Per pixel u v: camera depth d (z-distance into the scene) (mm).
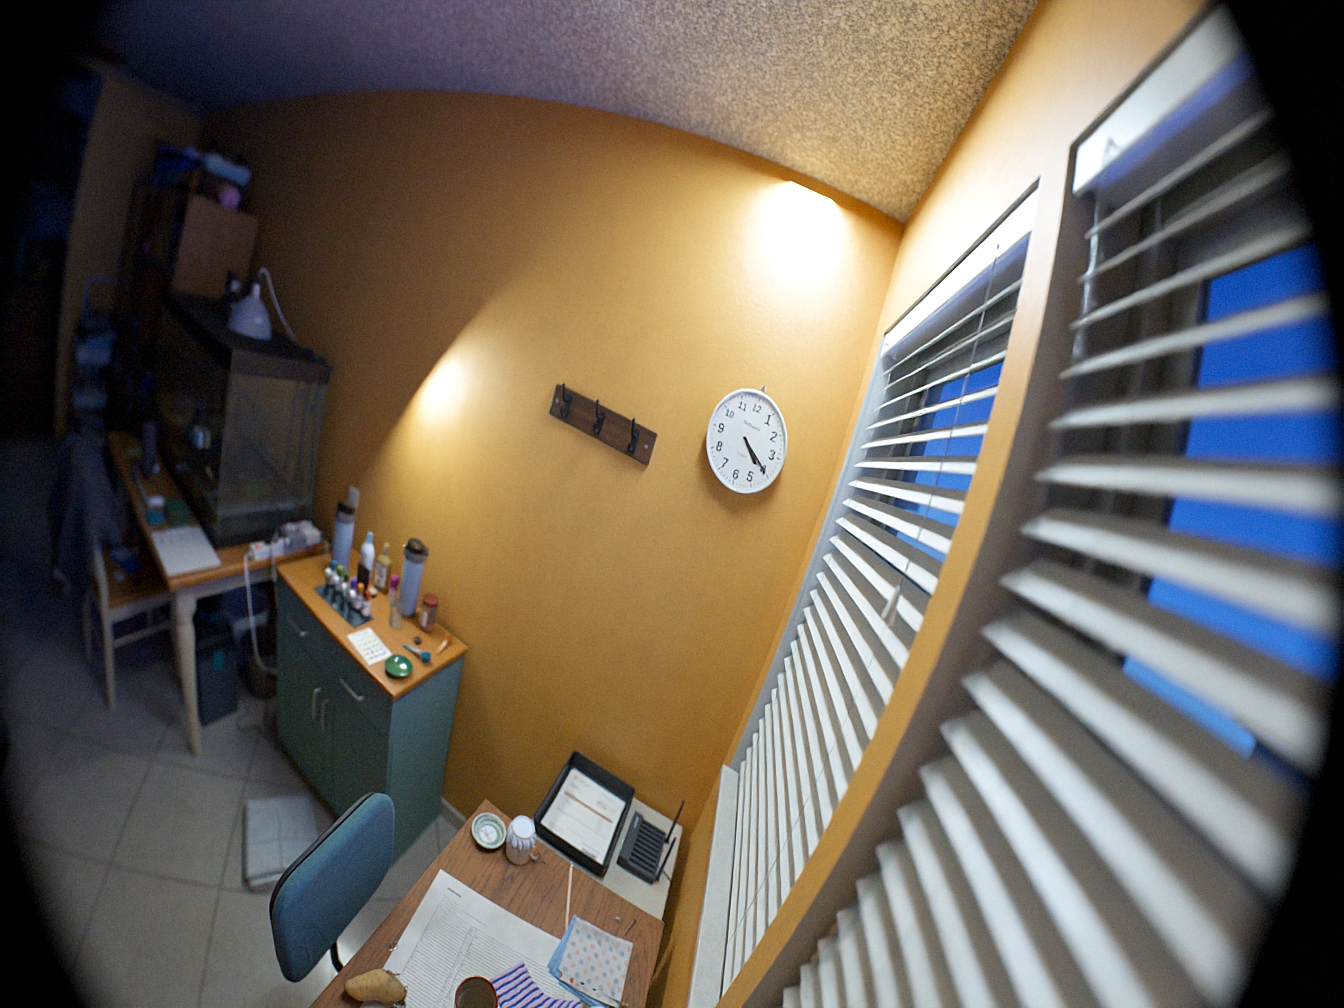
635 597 1381
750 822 919
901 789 384
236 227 1581
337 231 1597
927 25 519
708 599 1325
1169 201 220
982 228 502
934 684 370
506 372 1427
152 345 1593
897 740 387
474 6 906
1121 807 149
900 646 526
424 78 1345
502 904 846
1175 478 161
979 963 201
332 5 920
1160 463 185
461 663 1542
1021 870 213
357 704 1220
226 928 794
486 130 1376
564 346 1369
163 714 1132
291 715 1365
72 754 699
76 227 1300
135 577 1084
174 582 940
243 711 1450
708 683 1348
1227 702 95
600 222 1306
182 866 816
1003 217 443
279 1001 752
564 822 1203
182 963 616
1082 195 286
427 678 1315
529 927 827
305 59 1269
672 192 1244
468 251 1429
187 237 1329
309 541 1505
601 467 1372
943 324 722
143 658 1216
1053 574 284
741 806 1034
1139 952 102
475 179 1401
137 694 1085
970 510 385
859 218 1120
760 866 707
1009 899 203
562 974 757
